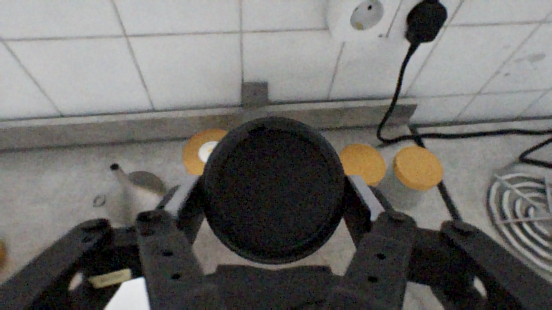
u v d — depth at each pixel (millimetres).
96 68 422
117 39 389
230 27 394
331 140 553
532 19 440
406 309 394
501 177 513
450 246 90
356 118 551
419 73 505
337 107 521
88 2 346
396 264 71
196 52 420
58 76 425
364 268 70
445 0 342
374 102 531
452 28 436
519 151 557
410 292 405
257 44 421
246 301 68
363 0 330
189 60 430
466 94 565
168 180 492
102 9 354
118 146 526
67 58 403
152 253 76
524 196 489
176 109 509
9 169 491
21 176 485
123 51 404
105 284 97
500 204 492
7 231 434
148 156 517
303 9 385
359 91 525
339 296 58
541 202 497
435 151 549
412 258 96
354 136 561
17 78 420
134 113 494
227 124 523
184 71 445
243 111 506
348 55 456
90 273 95
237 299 69
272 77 475
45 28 366
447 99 571
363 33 366
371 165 435
